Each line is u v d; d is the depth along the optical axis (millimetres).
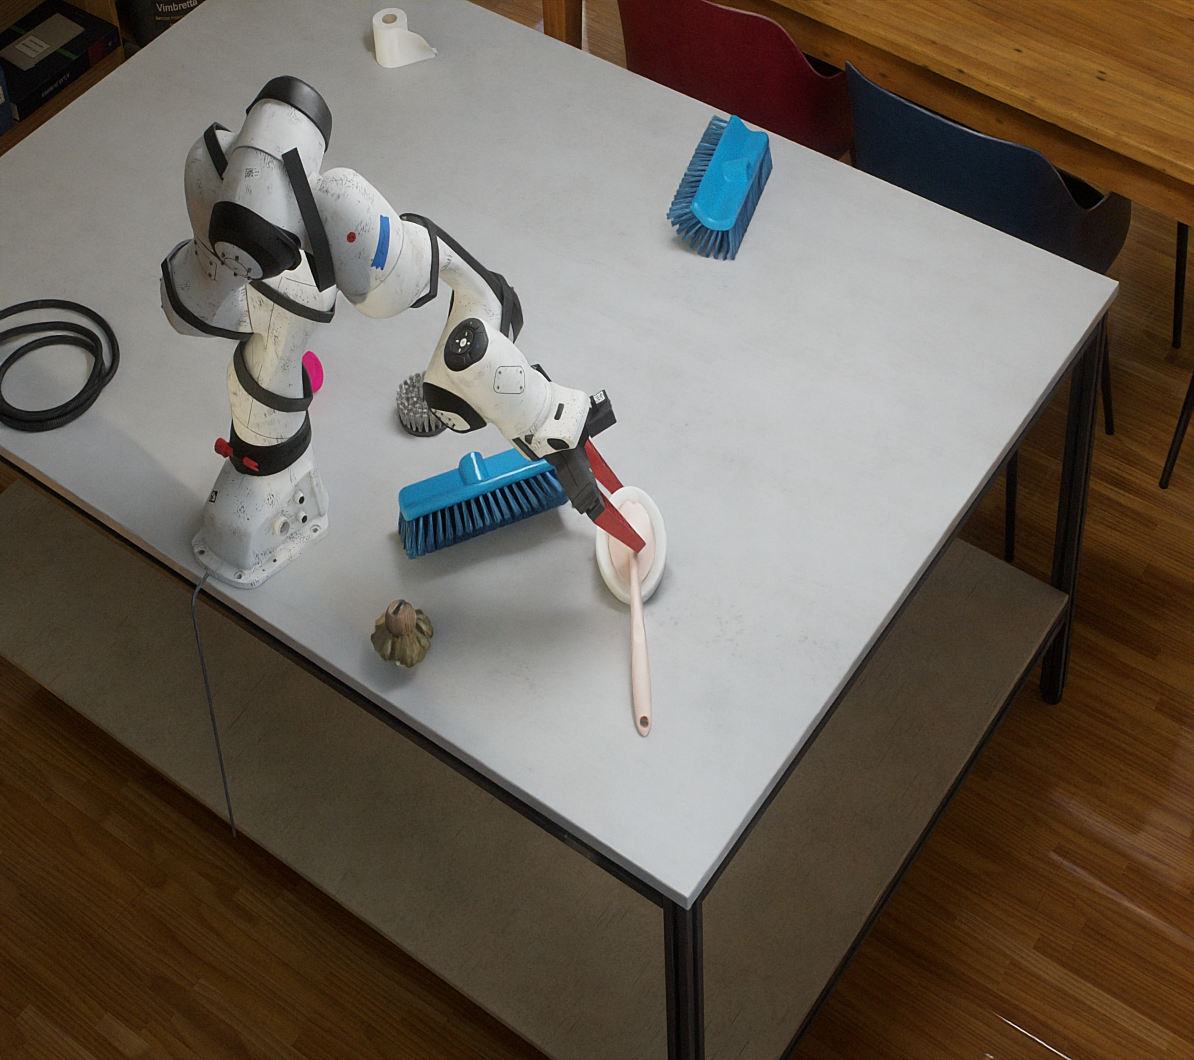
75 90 5401
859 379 3312
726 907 3340
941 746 3538
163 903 3708
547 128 3815
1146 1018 3454
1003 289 3443
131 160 3812
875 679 3645
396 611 2914
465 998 3545
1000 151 3668
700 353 3373
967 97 3964
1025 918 3598
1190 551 4160
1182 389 4480
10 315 3523
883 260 3510
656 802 2768
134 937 3662
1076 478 3624
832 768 3518
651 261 3539
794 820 3449
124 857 3780
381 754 3587
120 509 3195
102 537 3978
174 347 3448
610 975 3265
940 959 3551
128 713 3677
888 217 3588
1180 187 3733
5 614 3854
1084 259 3900
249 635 3789
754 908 3336
